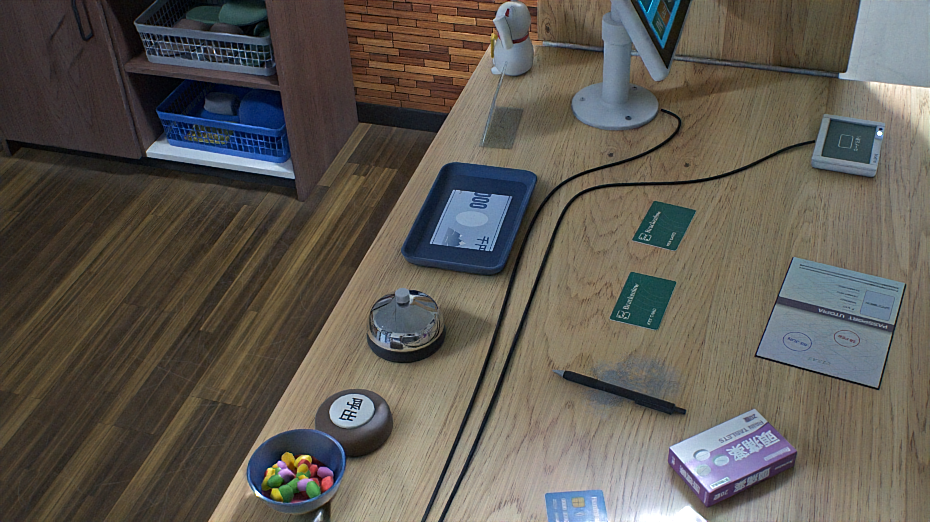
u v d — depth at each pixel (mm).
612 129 1506
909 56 2639
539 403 1125
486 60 1667
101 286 2714
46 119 3015
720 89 1575
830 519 1001
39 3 2771
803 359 1153
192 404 2395
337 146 3102
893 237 1305
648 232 1330
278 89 2744
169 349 2531
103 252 2818
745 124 1503
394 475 1062
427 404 1131
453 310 1239
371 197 2950
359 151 3122
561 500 1029
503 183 1414
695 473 1020
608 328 1206
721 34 1602
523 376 1156
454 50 2996
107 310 2644
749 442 1045
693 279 1262
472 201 1387
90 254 2814
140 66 2840
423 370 1169
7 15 2827
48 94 2955
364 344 1203
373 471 1066
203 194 2994
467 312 1236
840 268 1261
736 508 1015
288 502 1008
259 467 1034
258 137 2990
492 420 1110
